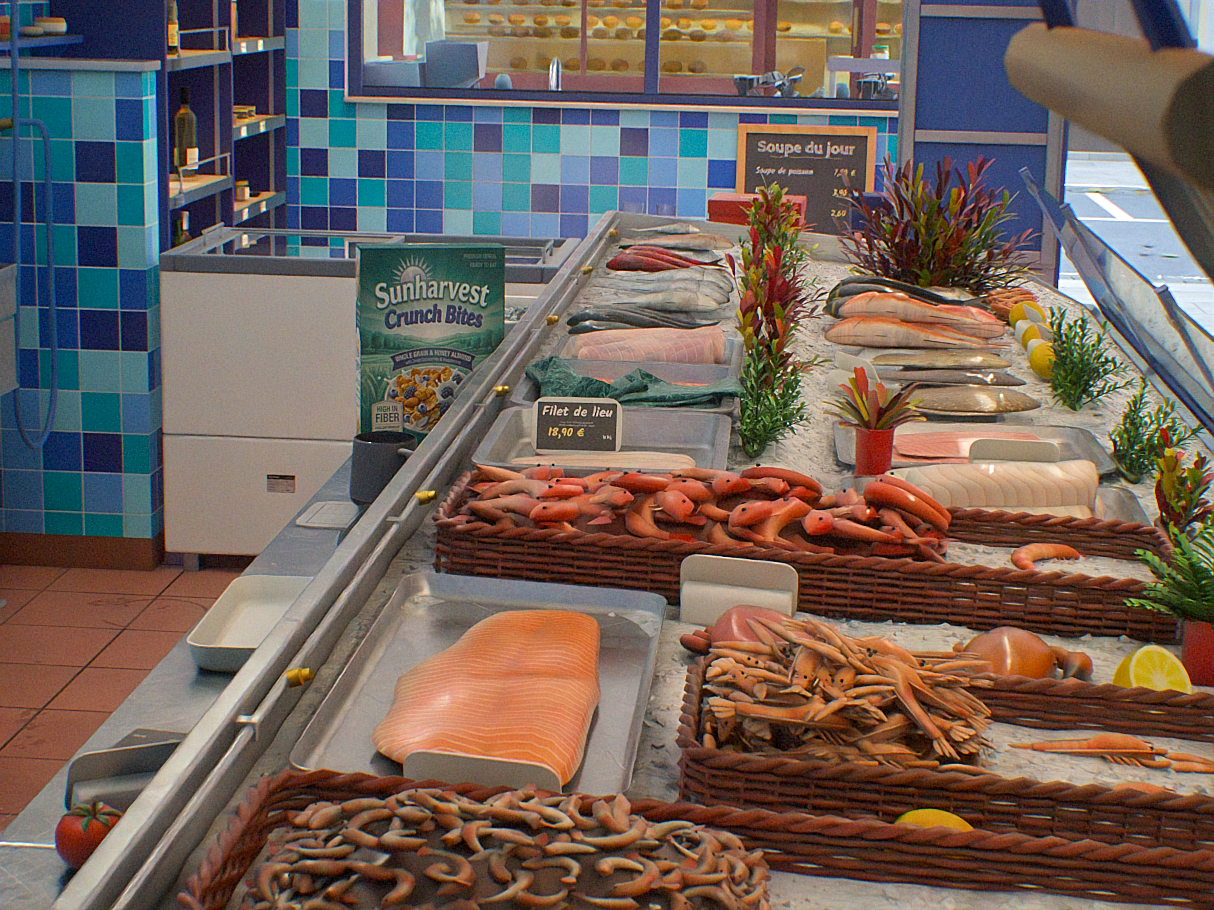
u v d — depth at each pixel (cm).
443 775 142.3
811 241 457.0
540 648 176.4
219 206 748.2
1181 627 197.5
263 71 816.9
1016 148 543.6
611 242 451.7
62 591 570.3
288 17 822.3
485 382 267.8
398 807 129.5
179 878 134.8
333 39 822.6
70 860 168.1
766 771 145.7
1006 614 197.6
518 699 162.5
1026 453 256.2
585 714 163.6
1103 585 196.1
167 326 577.6
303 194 835.3
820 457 269.3
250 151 823.3
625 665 181.2
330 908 119.9
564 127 822.2
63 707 481.9
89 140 568.6
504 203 829.8
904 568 197.1
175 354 578.9
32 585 575.1
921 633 194.7
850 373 310.8
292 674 158.3
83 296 577.1
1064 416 299.7
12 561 593.6
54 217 573.5
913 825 135.5
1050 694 165.6
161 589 574.2
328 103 827.6
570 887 120.6
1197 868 134.2
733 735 153.1
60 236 574.4
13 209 573.9
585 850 122.6
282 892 124.0
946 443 269.0
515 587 196.0
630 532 203.9
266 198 797.4
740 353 313.6
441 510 203.7
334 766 154.6
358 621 187.2
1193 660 186.3
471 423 248.0
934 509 207.8
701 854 127.2
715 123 817.4
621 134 821.1
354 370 575.9
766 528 202.3
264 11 812.4
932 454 266.8
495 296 309.4
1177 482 233.3
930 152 545.5
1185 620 186.3
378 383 308.3
